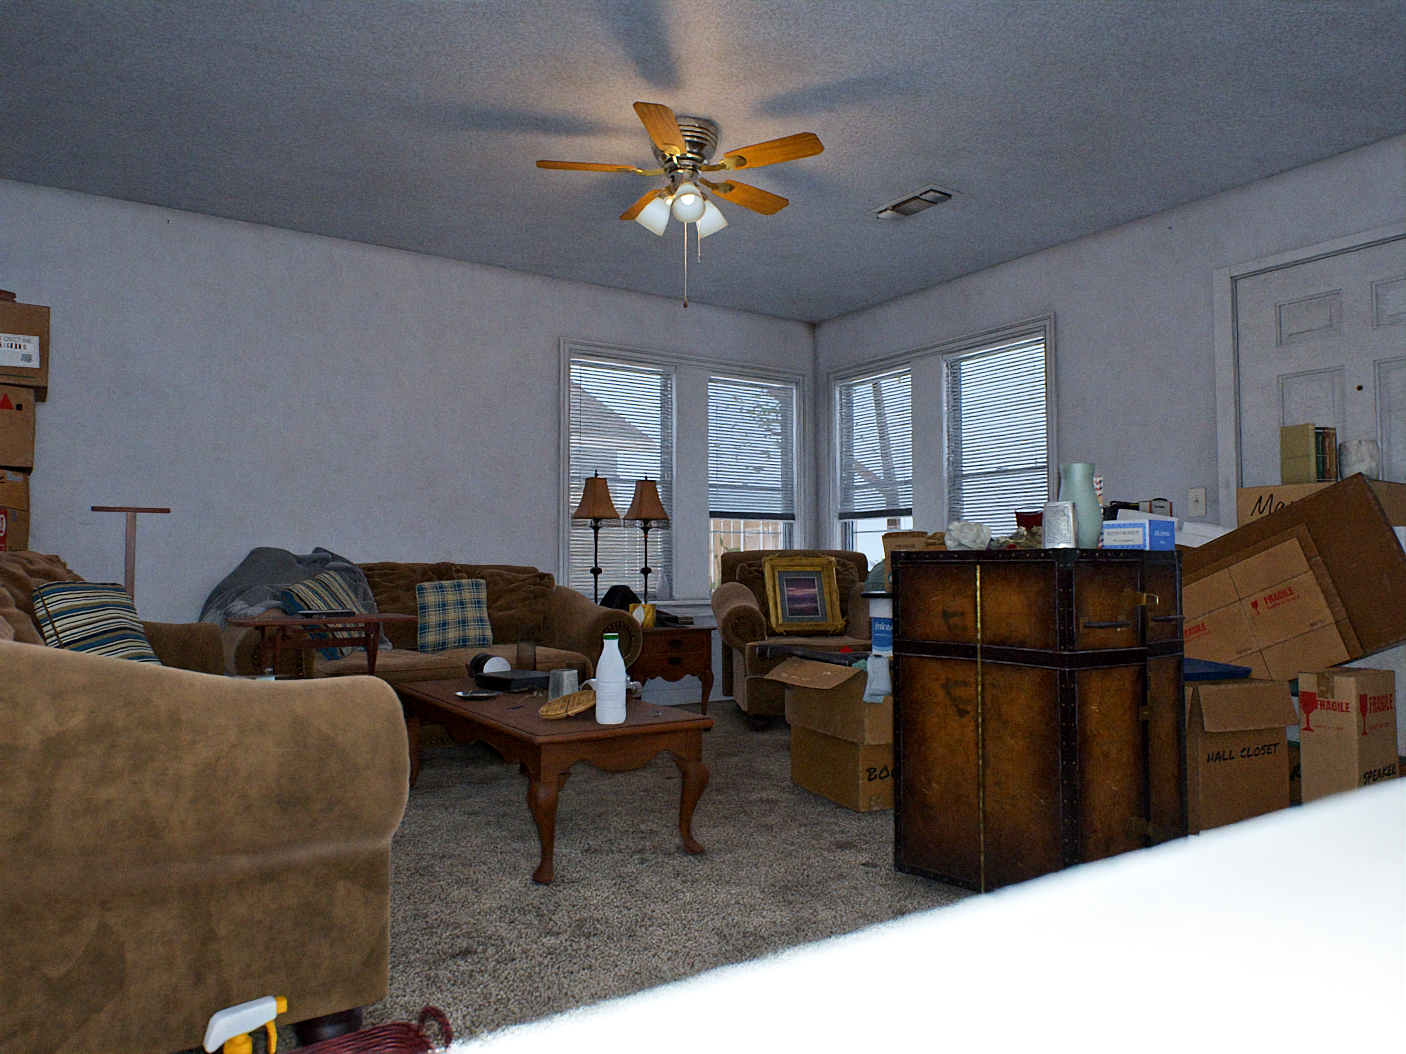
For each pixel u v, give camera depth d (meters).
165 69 3.166
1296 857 0.229
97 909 1.411
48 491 4.084
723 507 6.053
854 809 3.231
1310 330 3.923
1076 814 2.124
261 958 1.531
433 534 4.993
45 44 3.013
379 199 4.285
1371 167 3.750
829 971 0.165
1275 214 4.043
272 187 4.147
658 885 2.483
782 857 2.721
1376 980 0.161
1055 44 3.030
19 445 3.657
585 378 5.539
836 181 4.100
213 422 4.445
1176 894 0.204
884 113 3.487
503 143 3.724
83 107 3.425
